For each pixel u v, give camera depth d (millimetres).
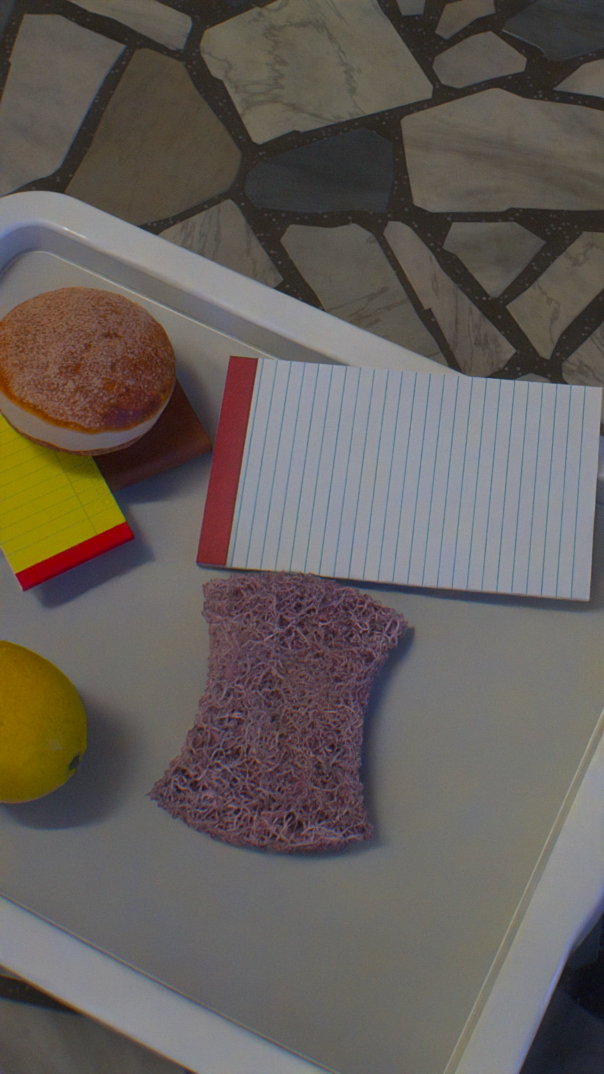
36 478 705
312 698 663
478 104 1191
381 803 653
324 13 1233
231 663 669
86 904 605
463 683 693
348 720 658
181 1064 553
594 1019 786
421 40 1228
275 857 632
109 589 701
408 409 744
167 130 1136
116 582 703
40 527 690
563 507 724
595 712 686
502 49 1232
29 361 675
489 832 648
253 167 1125
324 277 1071
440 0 1260
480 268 1093
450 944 615
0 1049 737
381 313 1058
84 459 714
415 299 1070
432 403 746
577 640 709
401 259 1089
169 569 711
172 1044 555
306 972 601
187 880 619
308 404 745
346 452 734
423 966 608
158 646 686
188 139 1133
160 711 667
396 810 652
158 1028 558
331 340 767
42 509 696
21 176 1092
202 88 1168
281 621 685
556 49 1240
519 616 715
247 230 1088
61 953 570
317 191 1118
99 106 1144
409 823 649
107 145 1120
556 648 706
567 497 726
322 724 656
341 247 1089
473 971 608
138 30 1197
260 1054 557
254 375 751
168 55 1185
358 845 640
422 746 672
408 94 1189
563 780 664
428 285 1078
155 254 786
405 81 1197
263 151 1136
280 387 748
